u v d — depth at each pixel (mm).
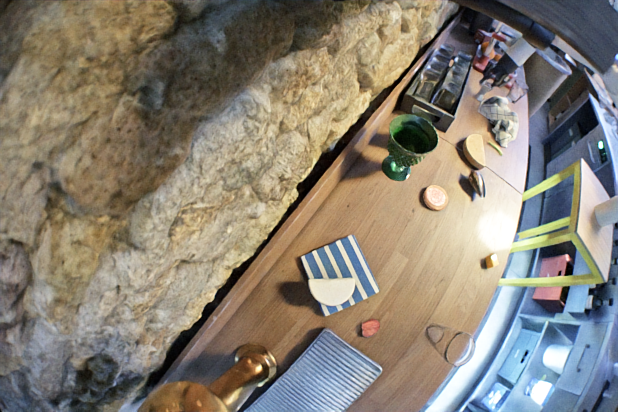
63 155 72
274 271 461
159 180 155
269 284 450
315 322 401
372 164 527
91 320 137
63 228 95
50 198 77
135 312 208
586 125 679
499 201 420
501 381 629
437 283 385
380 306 392
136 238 170
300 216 422
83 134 80
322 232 479
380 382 321
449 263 395
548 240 416
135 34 71
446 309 357
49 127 54
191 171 197
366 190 502
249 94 198
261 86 226
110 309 166
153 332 271
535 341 563
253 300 440
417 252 421
